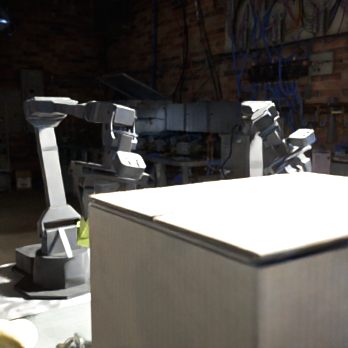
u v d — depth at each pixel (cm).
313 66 465.8
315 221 35.1
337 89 447.7
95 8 783.1
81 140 799.2
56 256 109.8
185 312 33.7
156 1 712.4
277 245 28.7
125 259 40.8
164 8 694.8
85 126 877.6
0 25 784.6
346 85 439.1
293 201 42.7
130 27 775.6
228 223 34.3
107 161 88.5
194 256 32.3
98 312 46.3
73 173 85.8
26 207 621.4
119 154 82.1
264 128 122.4
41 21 816.3
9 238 467.4
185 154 526.9
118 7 774.9
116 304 42.8
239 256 28.4
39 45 818.4
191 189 50.0
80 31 854.5
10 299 106.0
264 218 36.0
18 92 797.5
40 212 589.1
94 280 46.6
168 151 561.1
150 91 645.8
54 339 76.2
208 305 31.4
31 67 814.9
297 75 472.3
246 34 537.2
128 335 41.3
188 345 33.7
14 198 688.4
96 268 46.0
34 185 804.5
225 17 571.7
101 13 764.9
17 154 817.1
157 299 36.8
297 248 28.8
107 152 89.3
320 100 465.2
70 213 114.8
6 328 67.4
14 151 813.9
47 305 102.4
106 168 87.6
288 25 487.8
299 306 29.4
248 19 537.8
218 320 30.6
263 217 36.4
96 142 678.3
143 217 38.8
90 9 860.5
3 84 793.5
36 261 111.2
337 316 31.7
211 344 31.5
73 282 110.4
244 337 28.6
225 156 501.3
